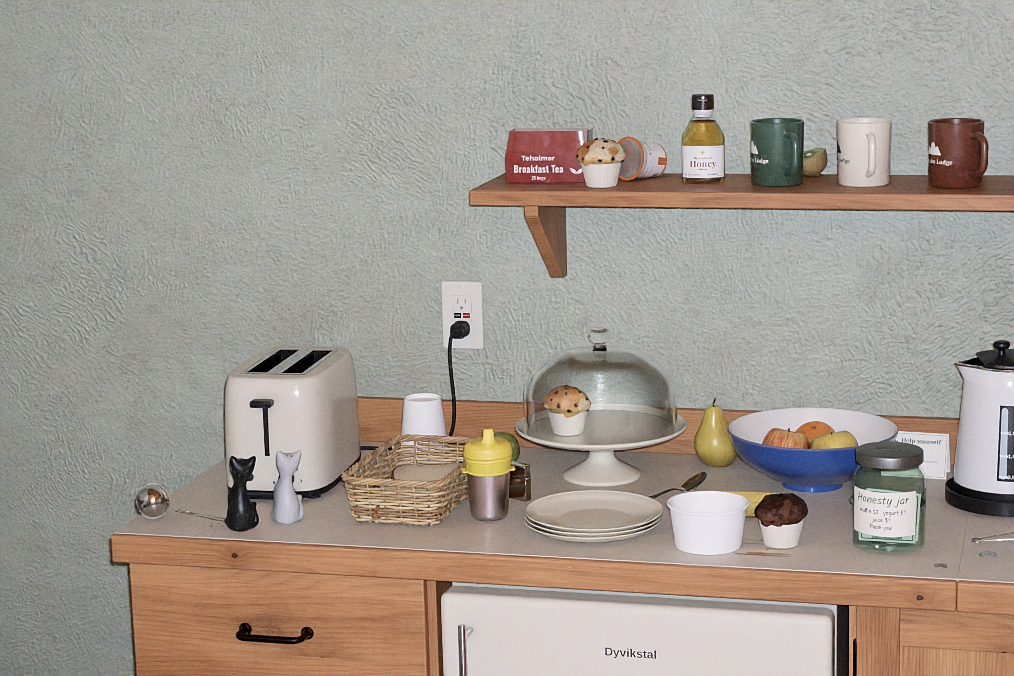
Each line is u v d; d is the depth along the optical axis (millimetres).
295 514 3100
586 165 3198
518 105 3402
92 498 3750
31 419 3749
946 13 3201
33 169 3648
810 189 3127
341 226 3523
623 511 3054
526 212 3236
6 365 3740
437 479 3193
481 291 3477
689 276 3388
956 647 2806
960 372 3086
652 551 2925
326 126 3493
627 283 3416
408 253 3502
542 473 3339
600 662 2911
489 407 3499
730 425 3245
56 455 3750
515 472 3186
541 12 3361
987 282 3268
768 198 3105
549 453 3459
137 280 3640
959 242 3266
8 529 3807
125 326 3664
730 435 3199
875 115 3259
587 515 3040
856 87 3258
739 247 3357
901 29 3223
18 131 3640
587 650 2913
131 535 3067
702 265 3378
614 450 3458
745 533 2997
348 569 2984
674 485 3251
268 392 3196
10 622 3846
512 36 3381
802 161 3175
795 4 3256
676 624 2871
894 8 3219
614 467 3282
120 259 3640
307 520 3118
